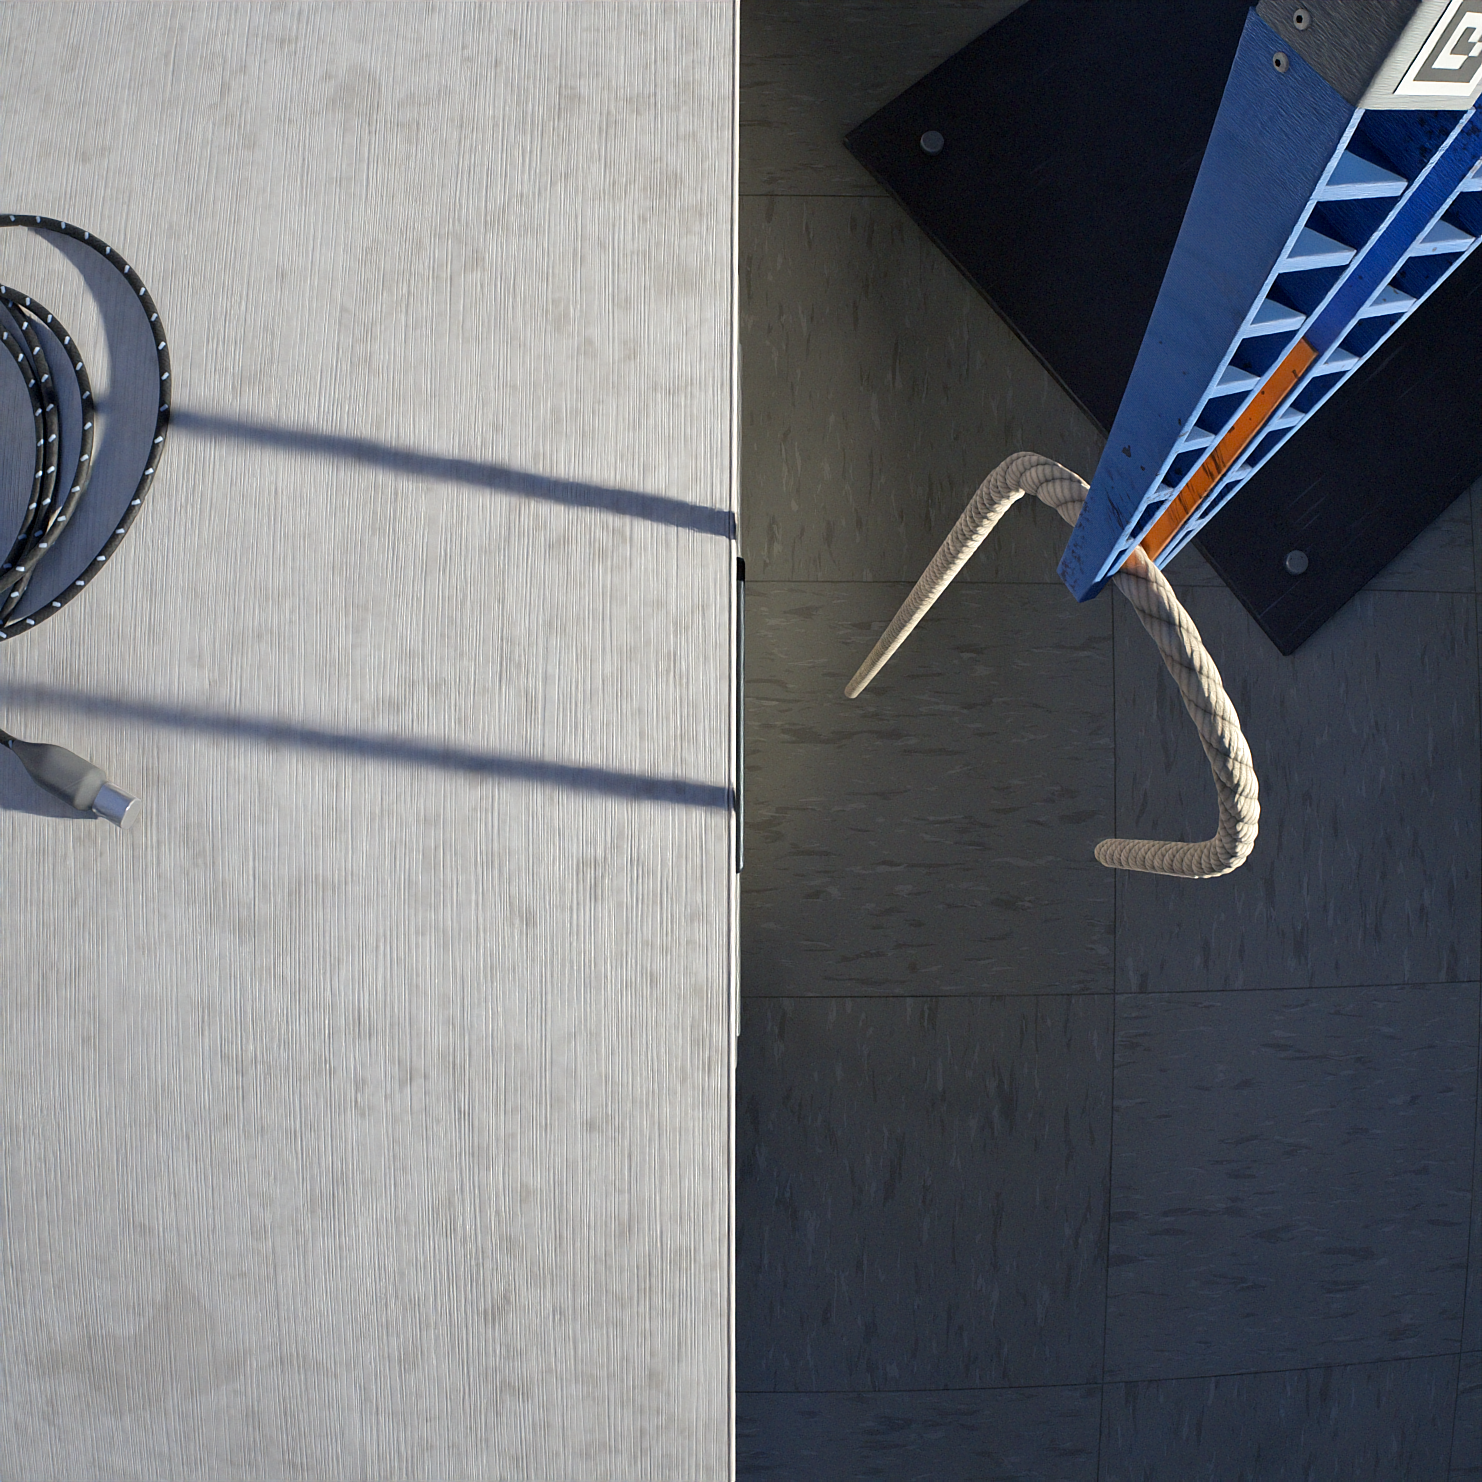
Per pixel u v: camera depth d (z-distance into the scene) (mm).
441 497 425
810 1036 1150
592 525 425
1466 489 1173
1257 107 179
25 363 424
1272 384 232
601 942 418
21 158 432
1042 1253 1140
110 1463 410
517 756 421
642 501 425
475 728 422
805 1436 1133
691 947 418
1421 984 1151
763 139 1189
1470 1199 1141
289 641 423
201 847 420
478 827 420
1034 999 1151
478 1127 416
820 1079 1148
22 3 435
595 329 428
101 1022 417
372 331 428
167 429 425
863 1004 1151
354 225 430
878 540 1171
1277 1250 1140
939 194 1174
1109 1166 1144
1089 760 1161
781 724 1163
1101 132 1177
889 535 1171
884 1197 1143
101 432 427
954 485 1173
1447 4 155
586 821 420
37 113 433
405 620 423
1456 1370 1133
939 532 1171
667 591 424
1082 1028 1150
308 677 423
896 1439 1132
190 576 424
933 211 1173
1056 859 1157
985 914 1155
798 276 1182
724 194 430
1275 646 1166
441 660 423
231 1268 413
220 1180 415
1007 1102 1147
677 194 430
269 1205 414
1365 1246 1140
